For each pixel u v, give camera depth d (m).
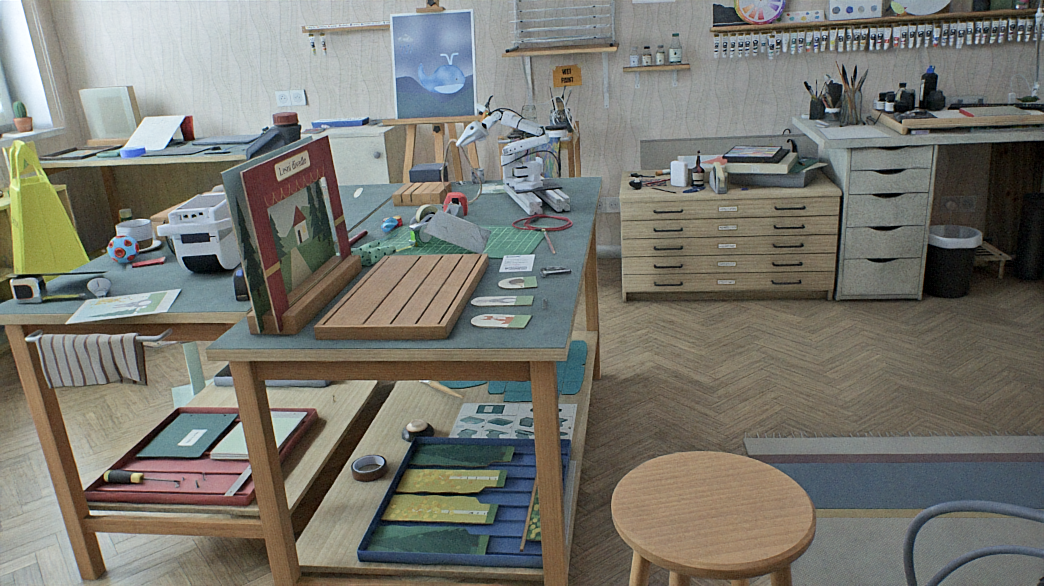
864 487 2.269
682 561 1.129
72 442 2.827
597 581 1.981
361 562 1.793
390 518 1.917
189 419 2.464
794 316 3.502
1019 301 3.504
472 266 1.850
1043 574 1.897
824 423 2.629
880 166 3.410
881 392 2.804
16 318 1.826
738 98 4.098
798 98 4.059
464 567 1.755
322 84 4.360
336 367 1.573
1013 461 2.345
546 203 2.511
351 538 1.878
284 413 2.445
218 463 2.229
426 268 1.857
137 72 4.477
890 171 3.699
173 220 1.927
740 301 3.712
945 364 2.976
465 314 1.639
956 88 3.945
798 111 4.080
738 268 3.641
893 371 2.949
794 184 3.576
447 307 1.605
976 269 3.920
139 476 2.149
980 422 2.574
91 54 4.477
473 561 1.750
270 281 1.554
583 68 4.149
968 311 3.434
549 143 3.660
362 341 1.537
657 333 3.419
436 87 3.794
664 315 3.607
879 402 2.738
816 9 3.909
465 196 2.432
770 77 4.043
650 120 4.193
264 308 1.606
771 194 3.505
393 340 1.533
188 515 2.359
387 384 3.112
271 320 1.591
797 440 2.528
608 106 4.193
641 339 3.370
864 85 3.997
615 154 4.278
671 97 4.140
